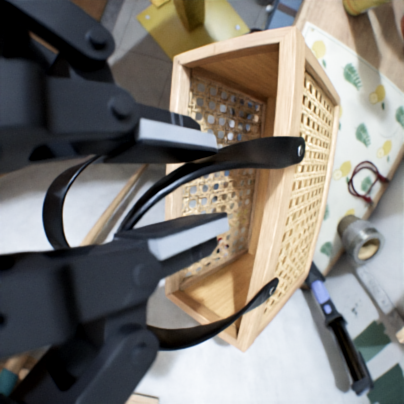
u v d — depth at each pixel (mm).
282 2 531
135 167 926
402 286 328
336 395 293
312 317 492
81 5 677
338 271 535
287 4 533
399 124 364
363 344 358
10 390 138
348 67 323
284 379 317
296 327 447
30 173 578
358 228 405
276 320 451
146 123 52
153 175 920
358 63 317
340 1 262
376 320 357
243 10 882
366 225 401
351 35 293
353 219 438
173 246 56
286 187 144
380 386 262
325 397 288
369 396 270
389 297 349
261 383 301
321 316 504
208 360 320
